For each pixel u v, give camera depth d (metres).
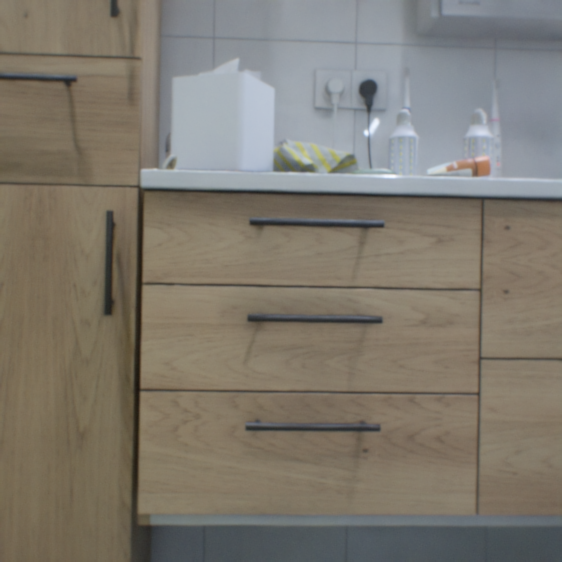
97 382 1.381
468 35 1.765
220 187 1.254
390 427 1.279
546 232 1.294
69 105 1.379
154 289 1.259
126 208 1.384
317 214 1.274
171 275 1.261
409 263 1.281
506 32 1.738
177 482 1.261
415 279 1.282
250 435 1.267
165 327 1.260
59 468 1.377
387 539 1.769
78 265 1.380
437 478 1.283
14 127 1.374
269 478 1.269
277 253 1.270
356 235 1.277
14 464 1.373
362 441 1.277
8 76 1.331
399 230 1.281
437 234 1.284
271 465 1.269
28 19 1.376
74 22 1.380
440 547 1.775
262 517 1.288
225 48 1.752
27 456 1.374
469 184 1.275
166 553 1.742
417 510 1.281
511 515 1.310
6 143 1.374
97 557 1.380
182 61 1.747
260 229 1.269
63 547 1.377
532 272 1.292
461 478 1.285
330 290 1.275
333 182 1.263
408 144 1.368
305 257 1.272
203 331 1.263
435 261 1.284
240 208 1.267
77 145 1.380
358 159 1.767
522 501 1.291
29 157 1.376
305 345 1.272
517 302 1.291
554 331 1.294
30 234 1.375
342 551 1.763
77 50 1.380
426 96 1.775
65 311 1.378
